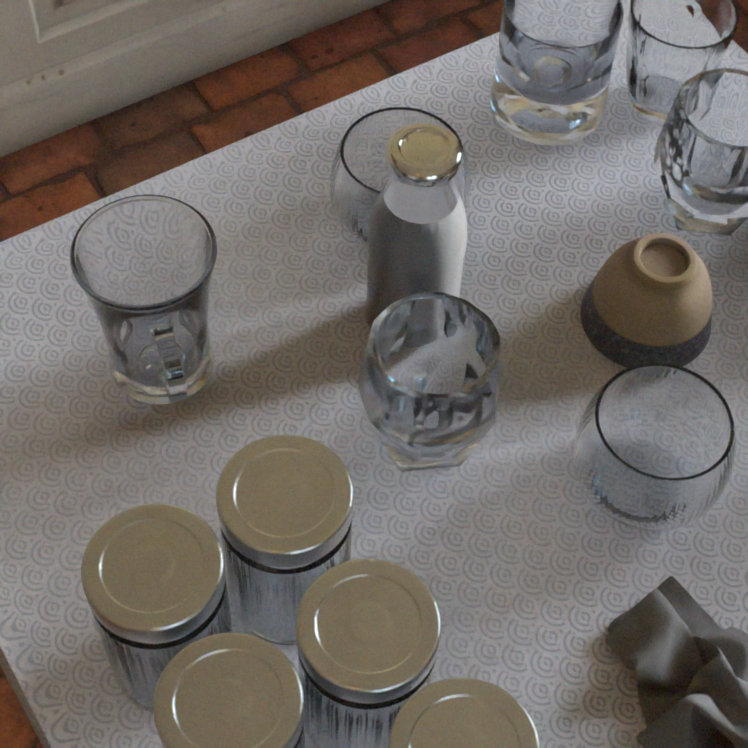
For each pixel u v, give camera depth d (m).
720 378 0.938
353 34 2.225
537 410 0.920
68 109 2.062
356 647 0.696
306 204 1.014
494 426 0.913
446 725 0.675
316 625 0.702
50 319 0.951
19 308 0.956
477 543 0.865
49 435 0.900
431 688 0.684
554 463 0.898
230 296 0.966
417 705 0.679
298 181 1.026
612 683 0.816
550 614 0.840
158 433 0.903
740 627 0.838
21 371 0.927
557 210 1.017
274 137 1.049
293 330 0.951
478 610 0.840
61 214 2.003
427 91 1.080
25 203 2.013
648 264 0.912
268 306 0.962
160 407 0.914
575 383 0.933
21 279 0.969
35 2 1.907
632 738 0.798
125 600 0.707
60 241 0.989
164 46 2.073
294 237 0.996
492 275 0.982
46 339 0.942
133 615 0.701
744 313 0.969
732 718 0.775
